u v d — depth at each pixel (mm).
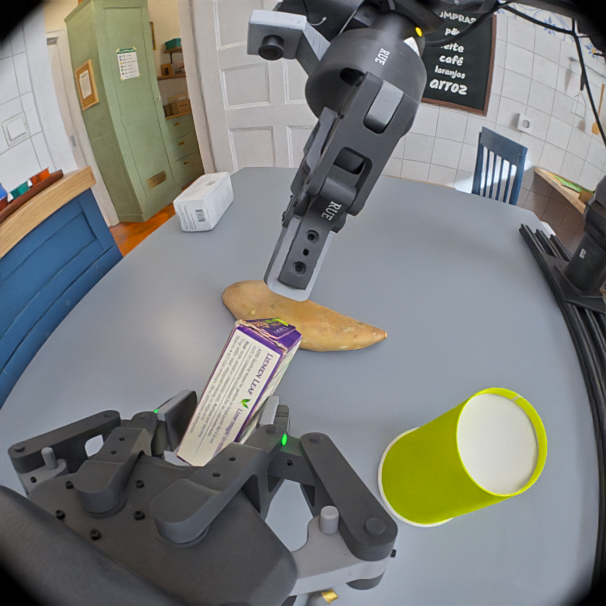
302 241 118
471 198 565
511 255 391
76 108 1293
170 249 428
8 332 258
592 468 136
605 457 128
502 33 530
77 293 404
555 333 266
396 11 104
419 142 1107
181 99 2223
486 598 87
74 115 1311
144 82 1508
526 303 308
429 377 244
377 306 315
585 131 640
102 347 279
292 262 118
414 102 80
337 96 128
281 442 95
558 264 333
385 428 212
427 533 144
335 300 324
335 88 122
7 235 219
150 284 362
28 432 183
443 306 311
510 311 299
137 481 57
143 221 2133
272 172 687
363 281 347
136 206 2029
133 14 955
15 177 386
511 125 850
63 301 373
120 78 1270
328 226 118
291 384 247
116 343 284
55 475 52
